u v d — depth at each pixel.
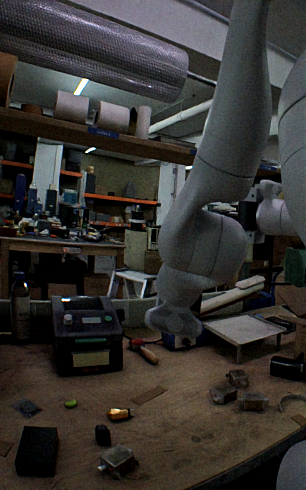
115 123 0.930
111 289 2.456
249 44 0.285
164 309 0.434
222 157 0.309
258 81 0.298
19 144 6.283
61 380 0.622
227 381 0.814
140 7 1.860
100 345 0.727
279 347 1.073
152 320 0.414
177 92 4.079
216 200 0.321
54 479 0.321
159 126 4.629
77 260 5.391
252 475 1.061
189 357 0.938
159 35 1.968
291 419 0.648
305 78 0.199
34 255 5.448
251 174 0.330
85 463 0.386
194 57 2.284
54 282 3.142
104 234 3.744
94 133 0.819
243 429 0.596
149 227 6.511
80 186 6.942
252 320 1.178
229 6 2.246
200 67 2.454
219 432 0.575
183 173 6.878
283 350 1.074
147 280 2.412
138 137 0.961
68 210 4.214
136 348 0.903
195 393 0.725
